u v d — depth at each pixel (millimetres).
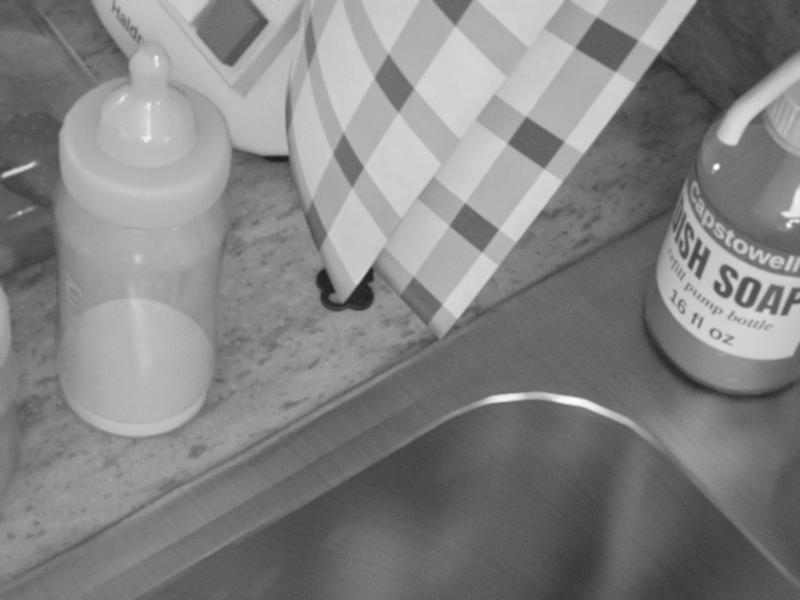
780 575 673
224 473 663
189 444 675
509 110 536
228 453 675
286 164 772
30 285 712
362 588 741
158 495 659
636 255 759
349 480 675
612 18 499
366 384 698
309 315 721
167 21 741
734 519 683
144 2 749
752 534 678
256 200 756
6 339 602
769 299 671
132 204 579
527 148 543
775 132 646
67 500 652
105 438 671
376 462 680
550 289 740
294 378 701
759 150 691
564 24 506
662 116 822
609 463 723
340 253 612
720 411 714
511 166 550
